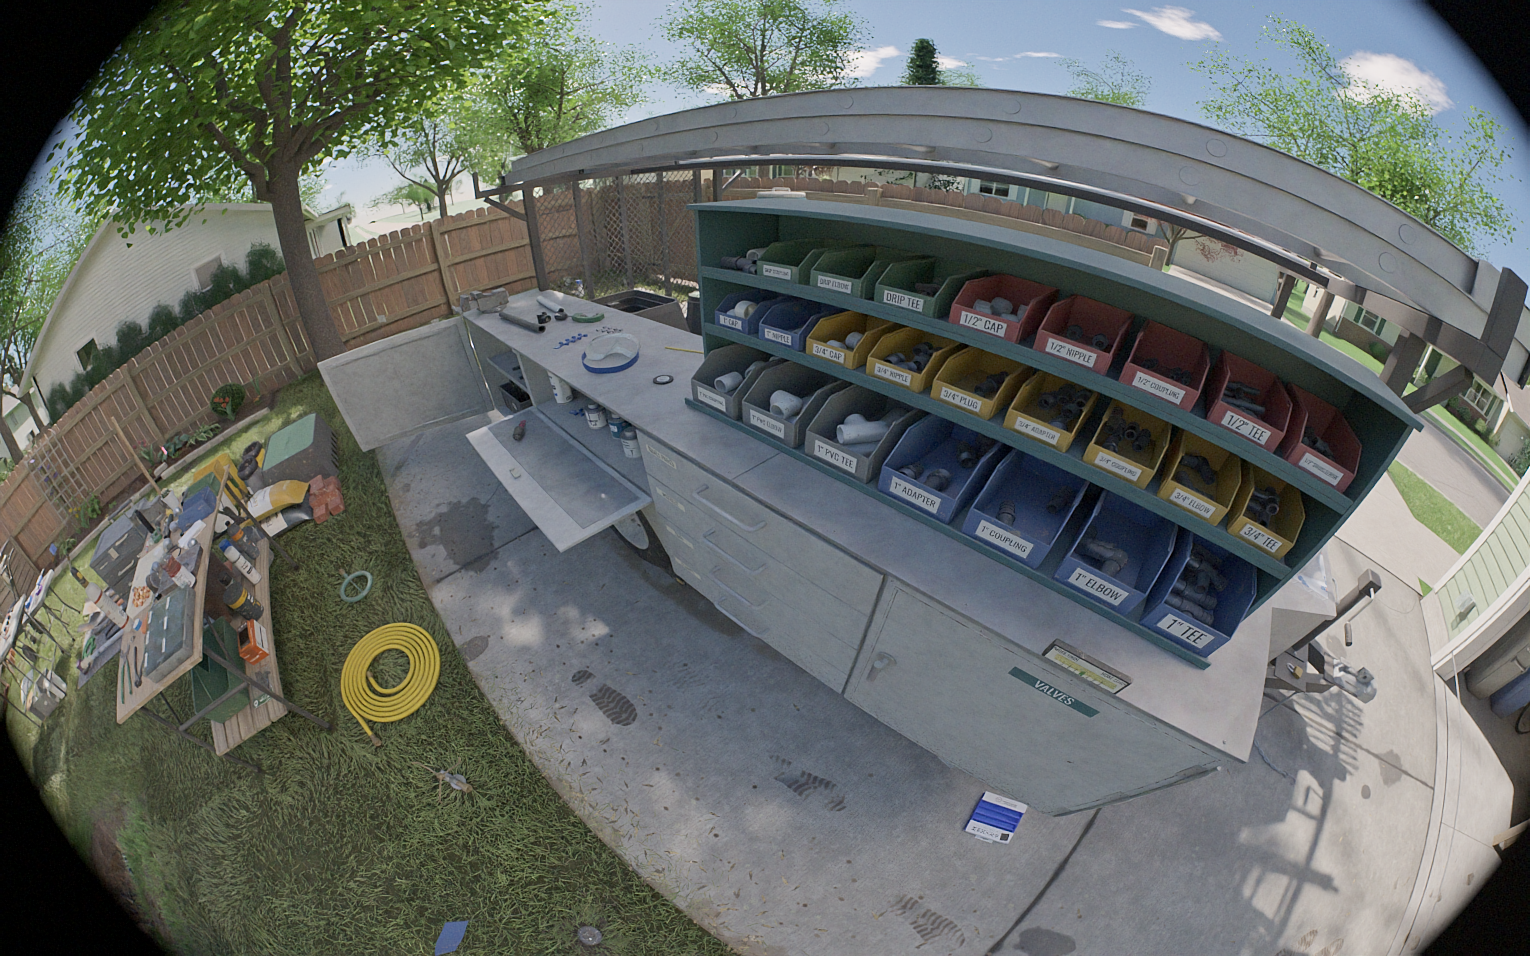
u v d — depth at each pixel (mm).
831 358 836
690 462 943
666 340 1412
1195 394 448
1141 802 975
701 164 1658
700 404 1042
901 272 718
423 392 1973
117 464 1680
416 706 1199
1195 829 824
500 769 1084
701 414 1043
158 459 2276
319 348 3340
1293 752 925
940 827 1026
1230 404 434
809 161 1362
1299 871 462
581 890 803
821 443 860
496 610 1619
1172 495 530
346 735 1022
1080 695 546
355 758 968
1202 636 503
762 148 1198
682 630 1621
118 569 757
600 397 1108
